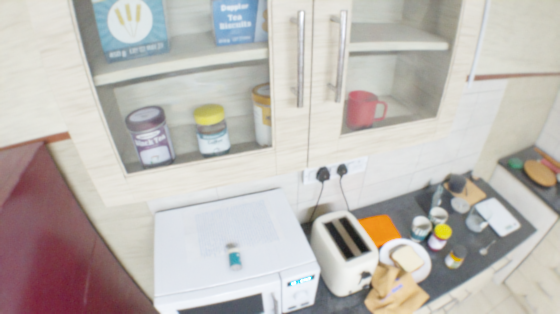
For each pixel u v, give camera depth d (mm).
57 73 356
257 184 986
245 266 730
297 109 528
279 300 768
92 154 451
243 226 851
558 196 1173
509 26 923
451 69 587
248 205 928
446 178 1379
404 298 859
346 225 978
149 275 1133
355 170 1047
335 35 463
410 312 798
